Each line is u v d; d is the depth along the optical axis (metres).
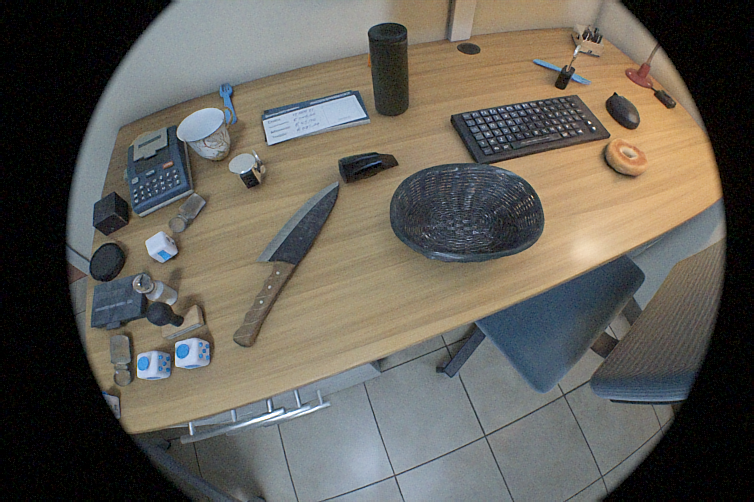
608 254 0.430
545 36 0.769
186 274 0.416
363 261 0.426
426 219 0.457
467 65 0.675
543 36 0.768
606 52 0.746
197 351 0.334
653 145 0.554
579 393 0.978
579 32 0.723
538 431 0.924
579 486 0.825
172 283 0.409
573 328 0.638
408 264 0.424
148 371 0.317
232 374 0.350
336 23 0.617
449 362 0.955
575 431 0.917
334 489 0.847
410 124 0.568
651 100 0.638
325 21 0.605
